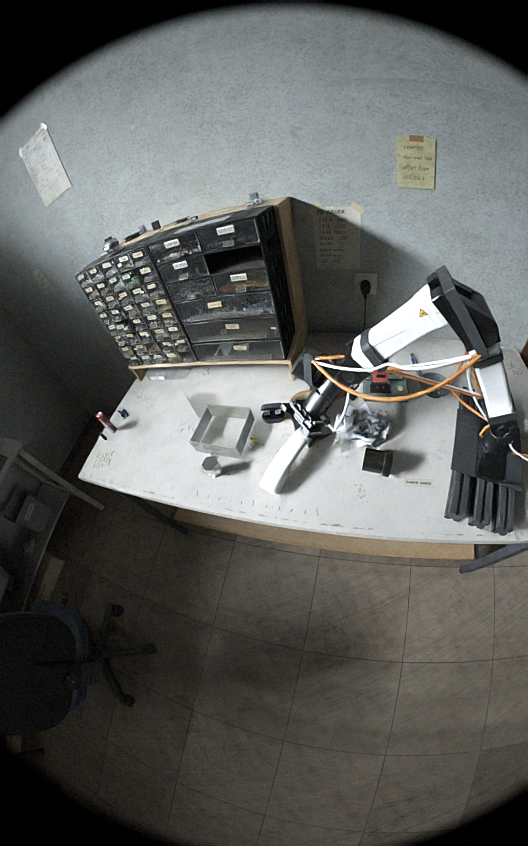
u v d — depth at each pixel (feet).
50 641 1.725
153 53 0.822
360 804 1.589
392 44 0.721
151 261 1.924
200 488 2.282
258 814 1.597
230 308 2.374
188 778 1.987
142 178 1.961
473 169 1.434
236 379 3.050
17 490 4.059
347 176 1.834
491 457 1.802
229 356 2.823
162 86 1.139
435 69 0.810
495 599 3.058
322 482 2.148
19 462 4.403
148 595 3.946
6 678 1.030
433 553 3.213
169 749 2.301
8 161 1.362
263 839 1.267
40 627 1.673
